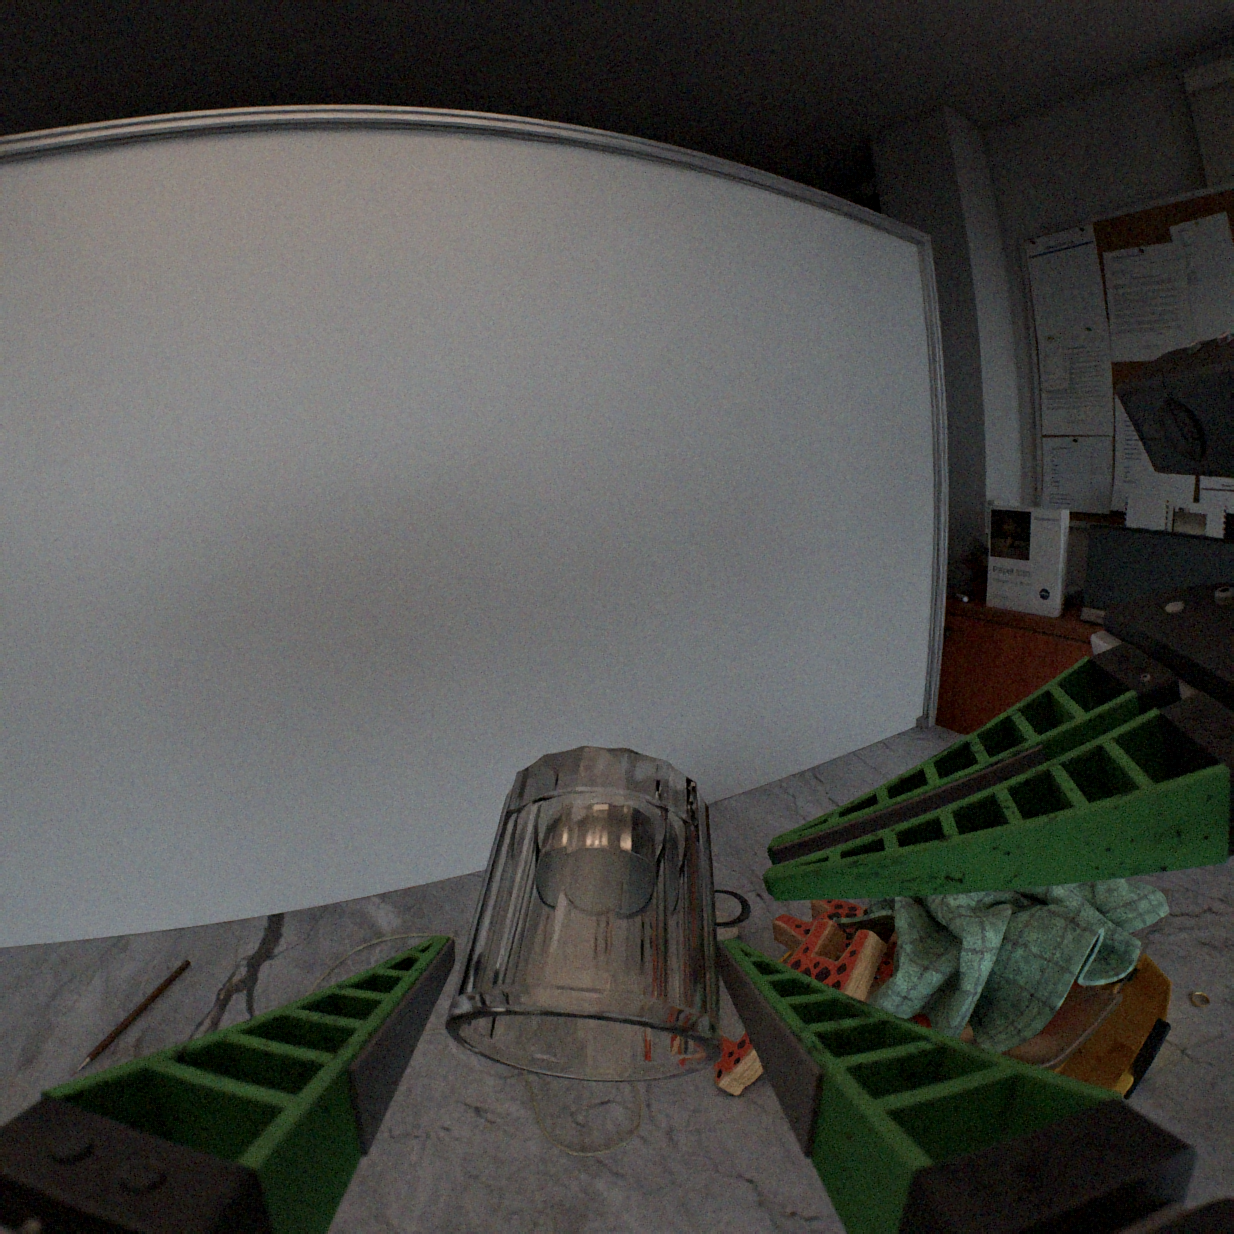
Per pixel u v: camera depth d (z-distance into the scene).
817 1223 0.257
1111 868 0.086
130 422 0.449
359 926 0.588
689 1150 0.330
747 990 0.103
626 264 0.650
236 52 0.758
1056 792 0.102
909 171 1.260
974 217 1.186
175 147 0.397
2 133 0.673
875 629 0.943
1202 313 0.814
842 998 0.090
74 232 0.371
